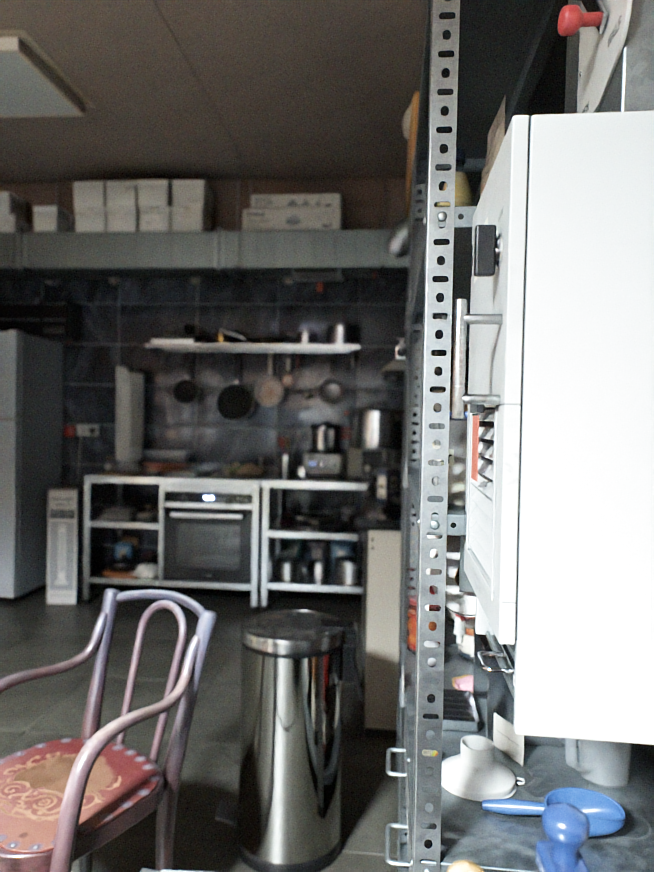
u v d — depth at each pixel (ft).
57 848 4.380
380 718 9.120
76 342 17.223
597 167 1.956
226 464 16.630
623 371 1.958
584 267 1.964
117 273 14.542
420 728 3.120
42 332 16.626
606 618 1.976
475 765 3.757
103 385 17.170
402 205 14.511
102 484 17.220
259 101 11.196
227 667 11.563
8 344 15.028
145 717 4.929
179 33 9.283
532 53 4.239
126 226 13.981
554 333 1.977
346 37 9.293
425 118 5.255
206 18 8.924
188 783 7.907
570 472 1.979
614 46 2.109
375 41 9.377
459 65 4.474
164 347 16.982
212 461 16.905
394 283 16.347
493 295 2.271
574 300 1.969
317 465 15.675
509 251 1.987
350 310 16.471
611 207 1.954
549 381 1.981
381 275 14.108
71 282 17.208
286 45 9.518
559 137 1.965
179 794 7.676
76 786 4.453
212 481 14.932
